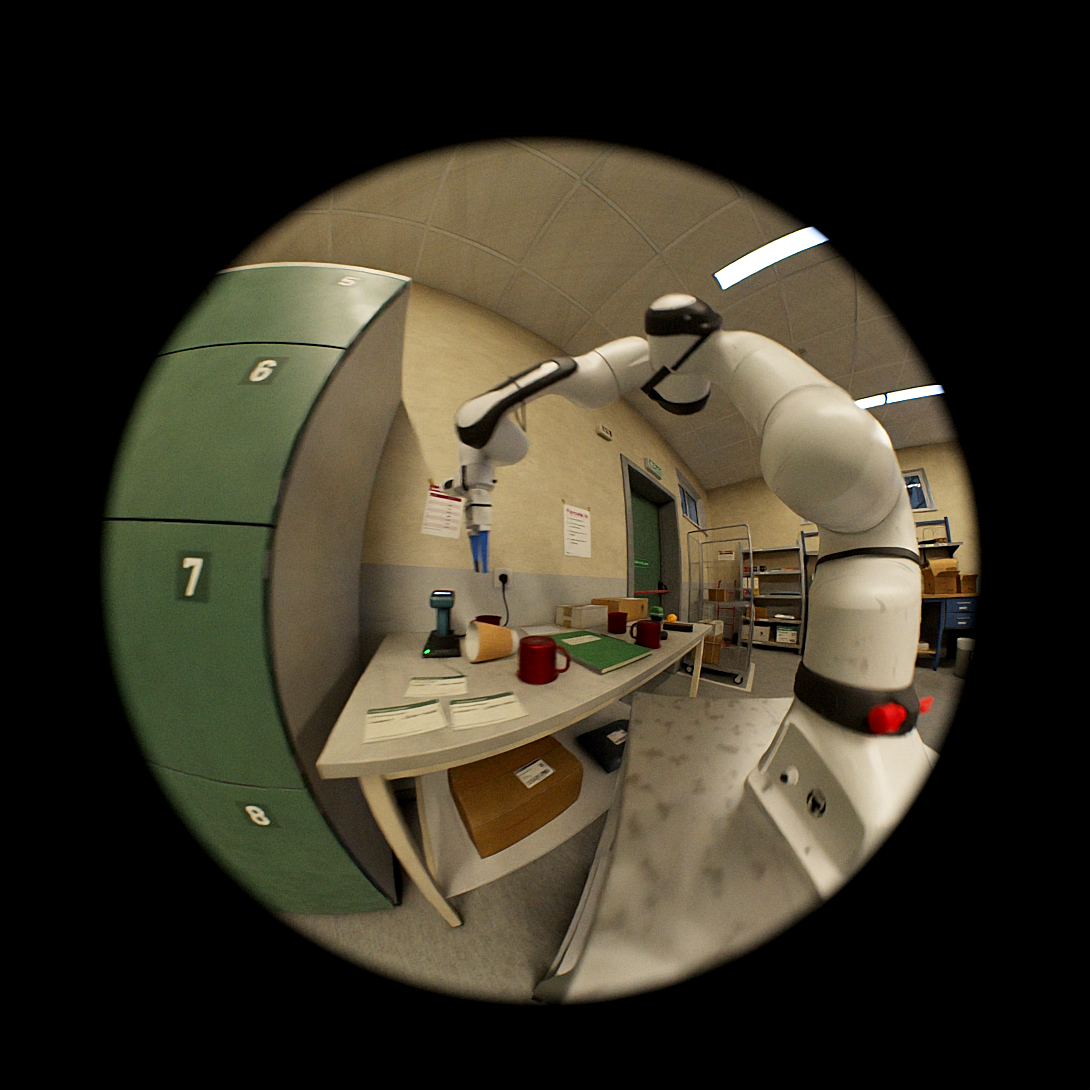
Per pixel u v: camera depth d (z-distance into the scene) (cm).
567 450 111.0
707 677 166.9
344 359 18.1
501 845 28.7
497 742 20.6
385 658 38.6
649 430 186.7
